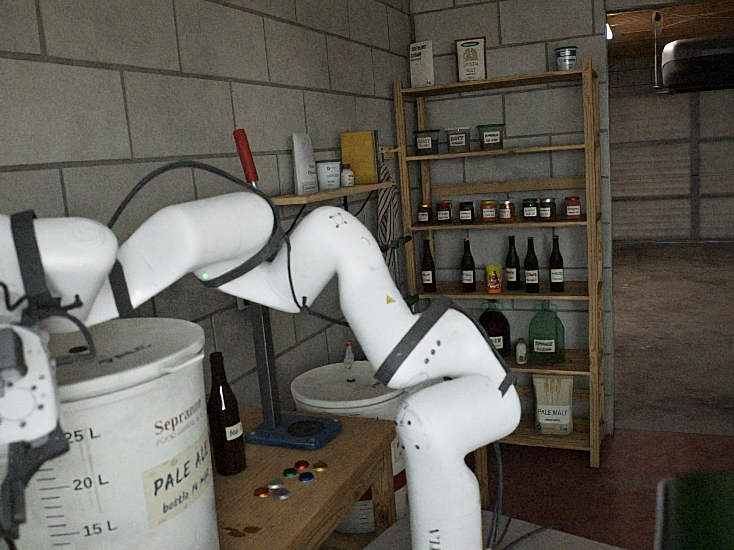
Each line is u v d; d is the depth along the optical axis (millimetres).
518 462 3205
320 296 2486
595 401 3022
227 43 1944
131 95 1587
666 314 5602
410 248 3239
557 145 2961
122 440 789
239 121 2004
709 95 8745
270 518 1189
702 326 5160
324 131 2515
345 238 898
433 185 3485
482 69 3040
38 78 1340
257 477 1353
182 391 860
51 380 555
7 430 516
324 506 1230
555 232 3308
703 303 5851
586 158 2827
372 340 872
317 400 1750
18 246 611
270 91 2164
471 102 3345
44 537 782
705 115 8811
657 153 9154
